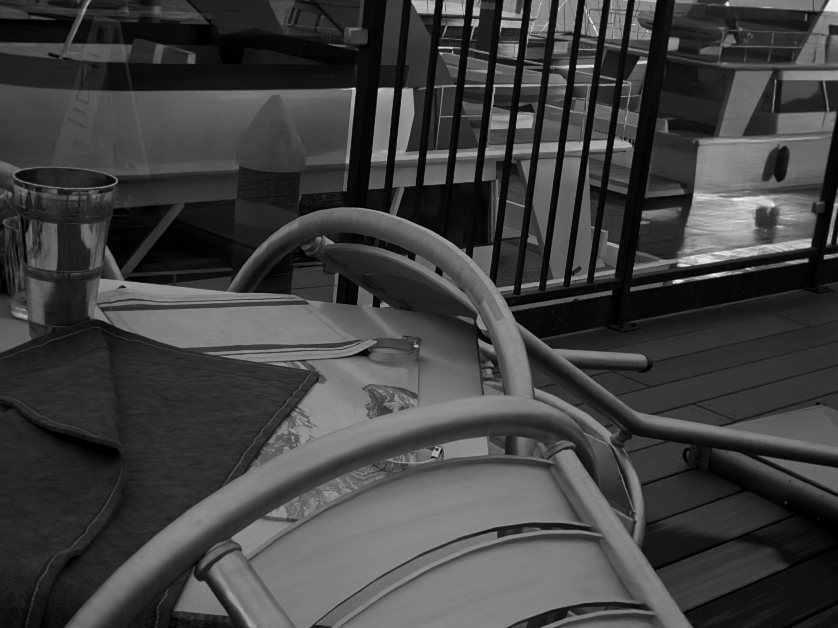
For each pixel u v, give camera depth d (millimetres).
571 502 971
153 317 1374
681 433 1557
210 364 1242
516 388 1246
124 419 1094
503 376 1259
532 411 950
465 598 834
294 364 1278
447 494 891
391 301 1604
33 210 1178
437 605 822
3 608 815
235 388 1189
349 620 791
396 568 829
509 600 851
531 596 863
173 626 827
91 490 953
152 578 762
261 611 763
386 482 868
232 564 775
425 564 921
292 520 962
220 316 1401
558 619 1159
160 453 1037
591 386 1440
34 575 830
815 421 3261
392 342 1363
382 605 806
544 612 853
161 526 925
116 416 1057
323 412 1166
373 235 1435
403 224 1397
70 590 827
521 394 1244
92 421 1027
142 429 1078
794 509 2942
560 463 981
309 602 795
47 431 1045
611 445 1546
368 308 1489
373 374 1274
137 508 945
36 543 875
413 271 1417
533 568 883
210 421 1109
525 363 1258
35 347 1203
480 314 1296
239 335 1347
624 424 1508
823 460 1675
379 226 1418
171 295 1453
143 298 1419
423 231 1375
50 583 825
